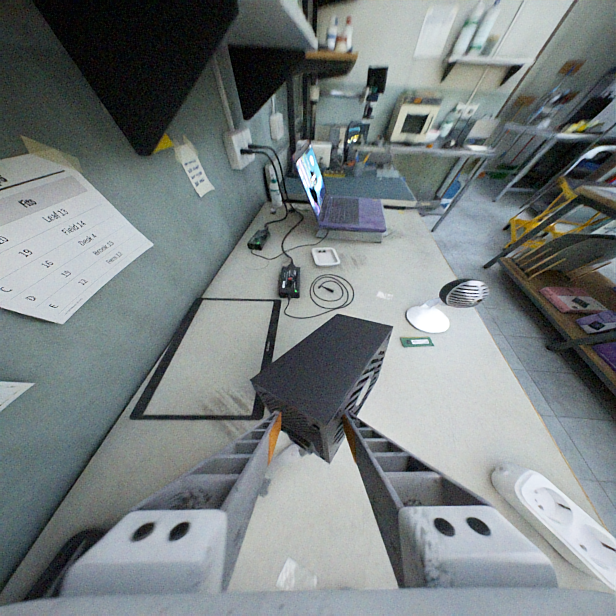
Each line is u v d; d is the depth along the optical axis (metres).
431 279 0.542
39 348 0.209
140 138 0.256
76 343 0.241
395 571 0.053
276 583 0.203
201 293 0.488
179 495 0.063
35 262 0.197
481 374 0.363
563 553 0.216
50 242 0.206
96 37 0.183
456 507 0.051
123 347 0.302
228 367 0.355
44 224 0.200
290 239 0.656
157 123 0.240
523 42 1.275
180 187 0.377
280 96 0.921
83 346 0.249
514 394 0.341
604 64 2.573
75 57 0.195
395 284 0.523
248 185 0.687
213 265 0.527
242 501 0.062
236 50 0.452
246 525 0.065
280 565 0.211
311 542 0.222
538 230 1.353
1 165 0.170
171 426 0.292
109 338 0.280
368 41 1.312
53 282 0.211
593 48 2.467
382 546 0.222
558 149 3.425
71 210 0.220
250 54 0.456
